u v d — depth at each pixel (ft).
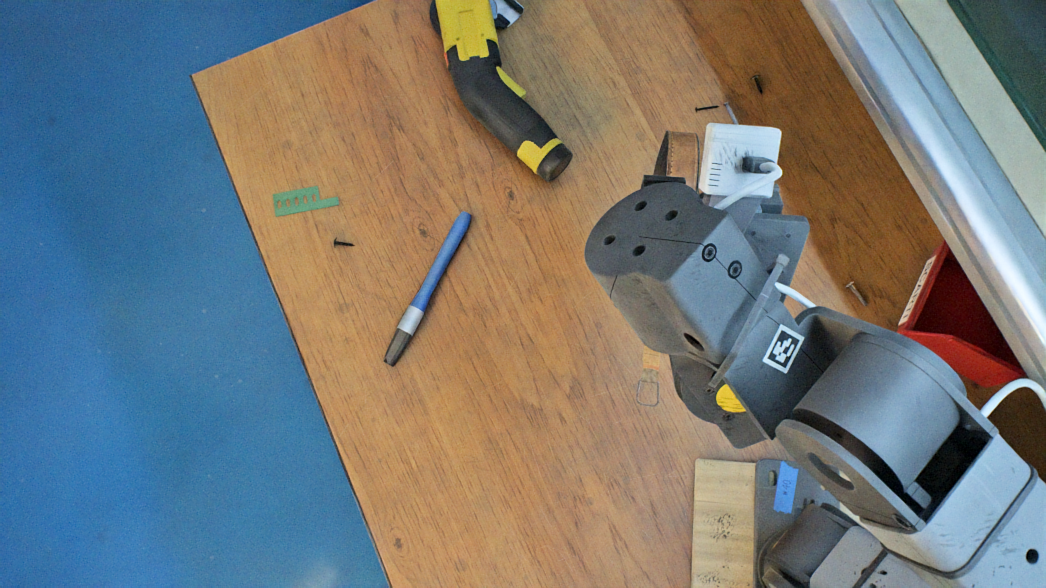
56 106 6.406
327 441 5.764
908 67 2.103
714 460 2.757
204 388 5.868
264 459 5.743
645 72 3.128
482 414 2.839
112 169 6.274
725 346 1.324
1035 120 2.018
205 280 6.054
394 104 3.117
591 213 3.001
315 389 2.872
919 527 1.198
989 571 1.221
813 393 1.288
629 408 2.834
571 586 2.702
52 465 5.762
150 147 6.310
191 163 6.273
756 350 1.359
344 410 2.852
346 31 3.194
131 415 5.833
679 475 2.778
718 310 1.299
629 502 2.761
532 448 2.809
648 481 2.776
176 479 5.723
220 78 3.157
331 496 5.676
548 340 2.895
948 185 2.016
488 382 2.864
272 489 5.694
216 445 5.772
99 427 5.818
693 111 3.087
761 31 3.158
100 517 5.673
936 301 2.884
